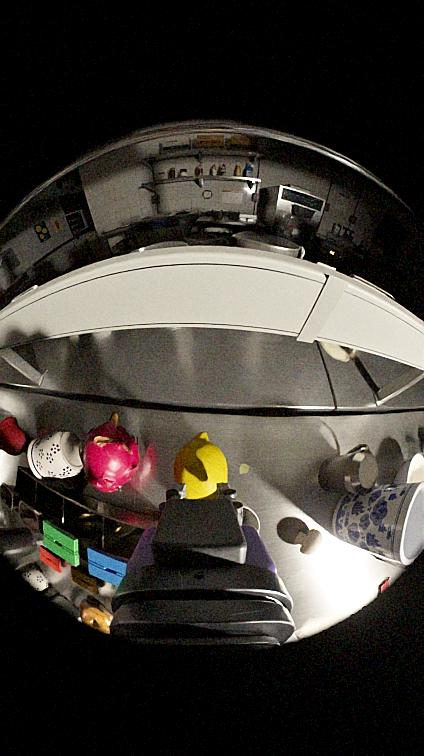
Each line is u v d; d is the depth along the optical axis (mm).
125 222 1623
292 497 220
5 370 345
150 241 1508
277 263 94
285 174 873
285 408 298
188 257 95
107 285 111
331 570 133
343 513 169
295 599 112
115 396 305
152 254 95
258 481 237
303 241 1318
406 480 149
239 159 789
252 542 54
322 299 110
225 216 1607
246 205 1452
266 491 228
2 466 191
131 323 155
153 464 248
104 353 354
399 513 74
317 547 141
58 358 354
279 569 155
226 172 996
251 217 1602
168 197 1349
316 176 746
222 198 1383
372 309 101
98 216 1389
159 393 307
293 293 113
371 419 275
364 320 116
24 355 372
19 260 1333
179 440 268
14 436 192
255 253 95
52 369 337
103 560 91
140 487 229
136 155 627
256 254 93
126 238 1762
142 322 154
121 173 834
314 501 212
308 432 271
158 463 249
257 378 322
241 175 1018
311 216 918
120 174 845
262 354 349
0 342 150
